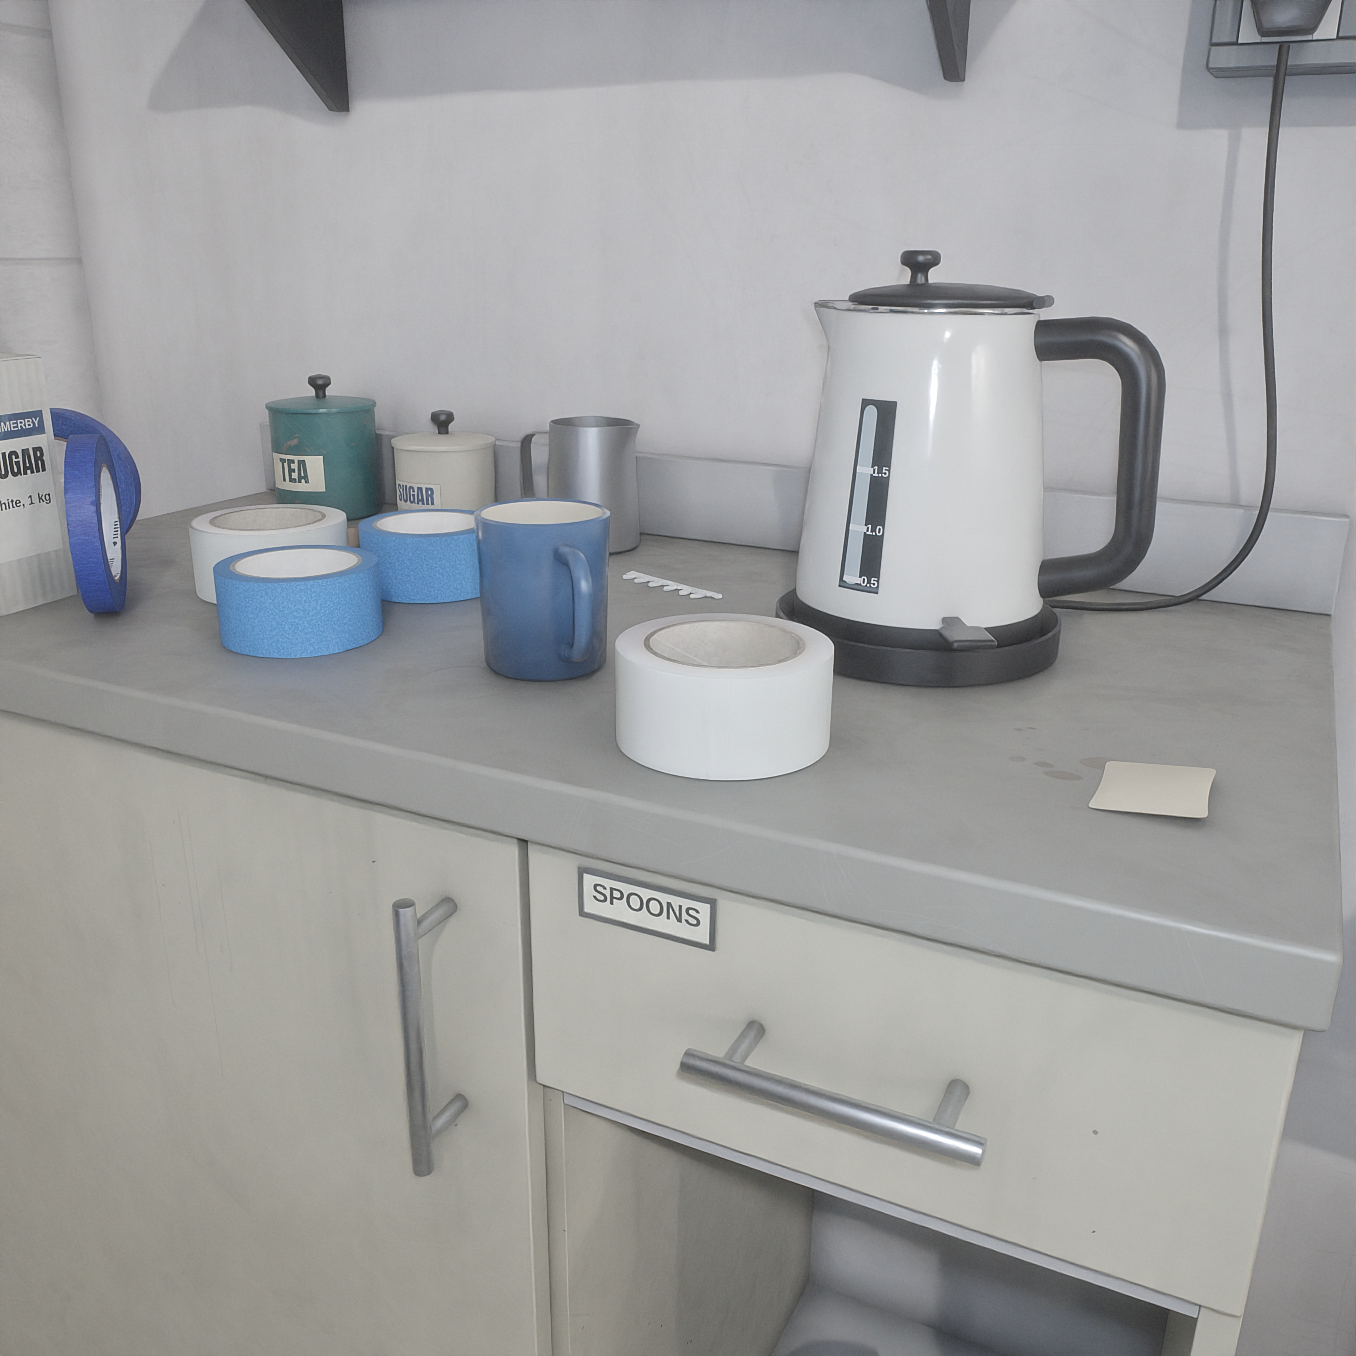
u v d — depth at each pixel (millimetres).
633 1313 851
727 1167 985
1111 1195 541
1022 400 705
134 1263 930
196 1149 847
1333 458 864
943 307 683
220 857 744
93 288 1346
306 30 1070
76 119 1287
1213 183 848
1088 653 787
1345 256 826
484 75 1067
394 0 1084
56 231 1309
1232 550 890
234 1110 814
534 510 759
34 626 823
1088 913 487
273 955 749
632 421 1030
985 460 701
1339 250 826
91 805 787
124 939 813
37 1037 897
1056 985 524
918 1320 1231
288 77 1156
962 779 597
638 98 1012
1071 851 526
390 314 1182
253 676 731
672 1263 906
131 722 714
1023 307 696
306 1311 845
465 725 659
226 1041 796
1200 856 522
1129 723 670
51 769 795
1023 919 500
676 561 1009
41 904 845
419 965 642
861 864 526
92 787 781
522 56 1046
